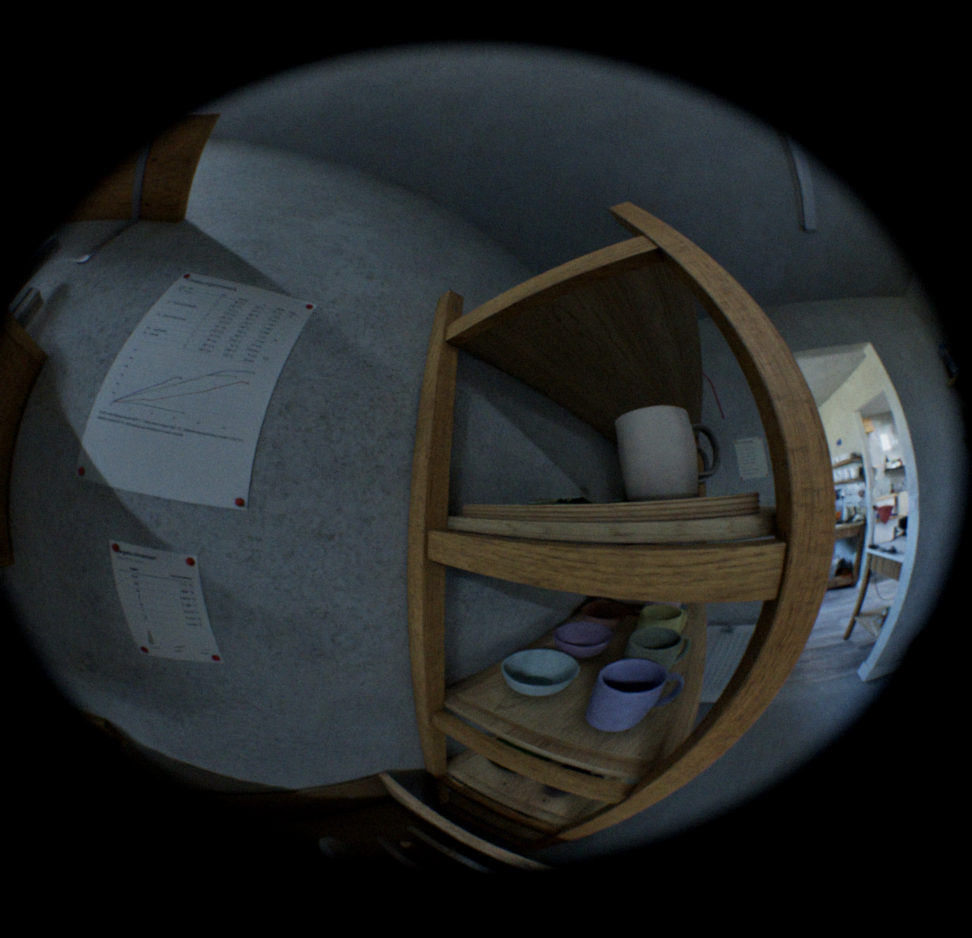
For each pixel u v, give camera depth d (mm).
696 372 388
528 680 259
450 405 331
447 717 189
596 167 230
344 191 243
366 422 285
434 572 271
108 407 70
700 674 164
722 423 812
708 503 135
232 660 107
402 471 310
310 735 96
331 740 107
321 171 179
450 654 295
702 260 95
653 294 225
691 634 293
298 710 117
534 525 218
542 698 211
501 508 273
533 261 768
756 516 94
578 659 316
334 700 155
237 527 169
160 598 83
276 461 208
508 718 169
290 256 205
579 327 331
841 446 796
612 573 135
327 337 256
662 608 341
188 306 122
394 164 266
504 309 268
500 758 100
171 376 126
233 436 178
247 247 153
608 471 892
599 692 153
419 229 397
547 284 223
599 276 191
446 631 302
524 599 436
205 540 142
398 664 236
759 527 91
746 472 700
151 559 92
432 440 302
